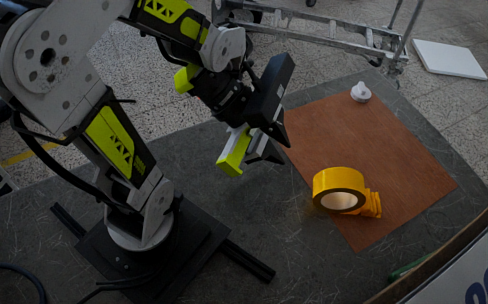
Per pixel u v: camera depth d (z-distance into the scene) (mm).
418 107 2055
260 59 2218
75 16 172
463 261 138
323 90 778
